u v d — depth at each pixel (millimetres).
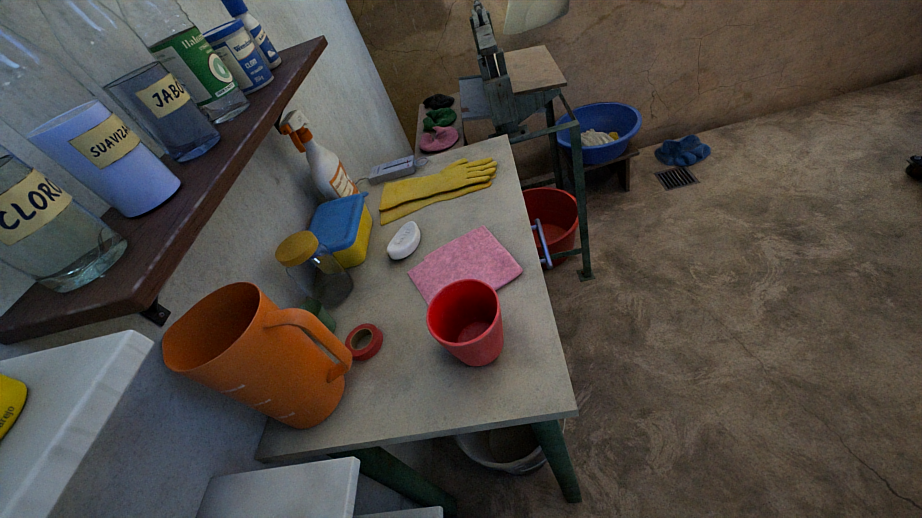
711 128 1927
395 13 1503
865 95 1778
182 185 425
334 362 633
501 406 501
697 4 1526
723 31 1602
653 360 1239
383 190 933
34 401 223
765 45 1650
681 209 1634
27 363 253
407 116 1812
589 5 1512
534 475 1114
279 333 467
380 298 704
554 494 1068
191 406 487
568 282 1547
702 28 1590
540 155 1998
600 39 1604
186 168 461
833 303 1196
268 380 462
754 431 1033
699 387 1145
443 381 550
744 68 1717
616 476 1055
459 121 1239
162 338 455
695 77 1737
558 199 1680
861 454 939
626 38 1605
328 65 1162
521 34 1577
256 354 438
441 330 543
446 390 539
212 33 573
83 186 425
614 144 1522
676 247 1510
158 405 448
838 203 1432
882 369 1044
